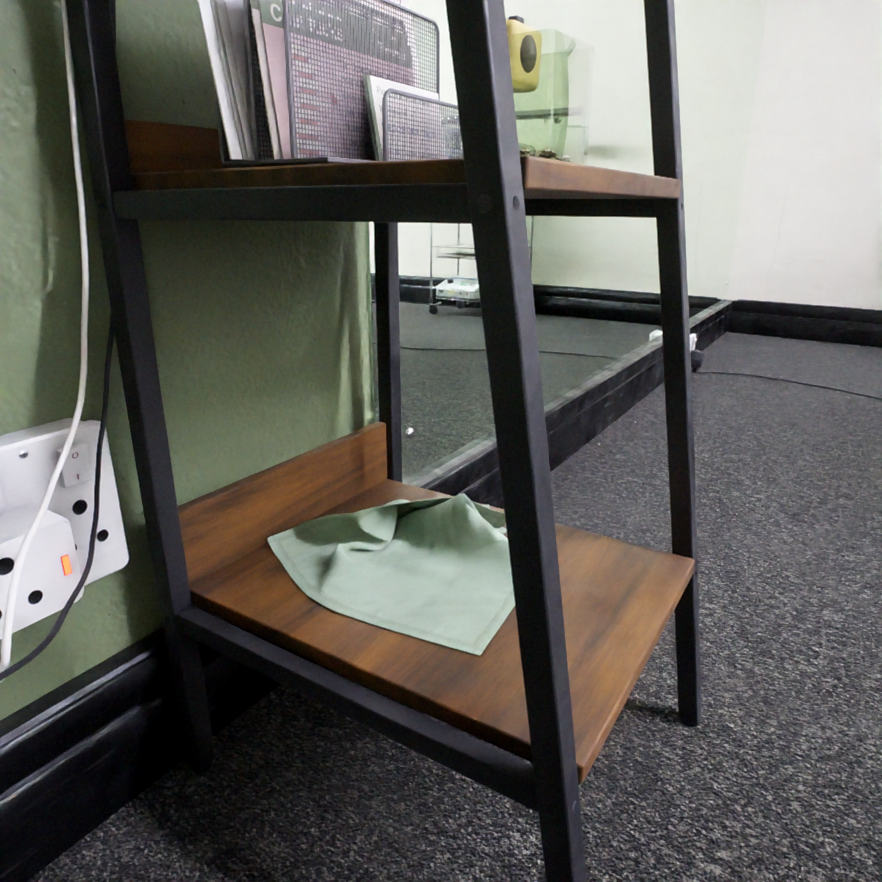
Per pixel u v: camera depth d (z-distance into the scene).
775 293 2.685
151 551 0.536
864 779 0.602
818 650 0.783
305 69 0.383
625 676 0.458
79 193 0.432
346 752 0.636
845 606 0.870
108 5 0.410
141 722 0.566
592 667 0.467
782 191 2.569
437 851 0.537
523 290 0.304
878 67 2.298
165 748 0.594
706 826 0.558
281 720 0.675
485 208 0.292
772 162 2.559
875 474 1.307
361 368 0.782
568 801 0.373
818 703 0.698
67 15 0.408
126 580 0.562
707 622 0.838
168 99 0.512
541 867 0.523
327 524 0.634
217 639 0.523
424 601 0.542
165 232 0.533
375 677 0.460
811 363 2.252
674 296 0.557
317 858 0.530
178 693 0.581
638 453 1.416
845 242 2.505
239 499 0.596
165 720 0.588
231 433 0.631
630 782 0.602
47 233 0.455
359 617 0.522
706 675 0.742
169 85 0.511
